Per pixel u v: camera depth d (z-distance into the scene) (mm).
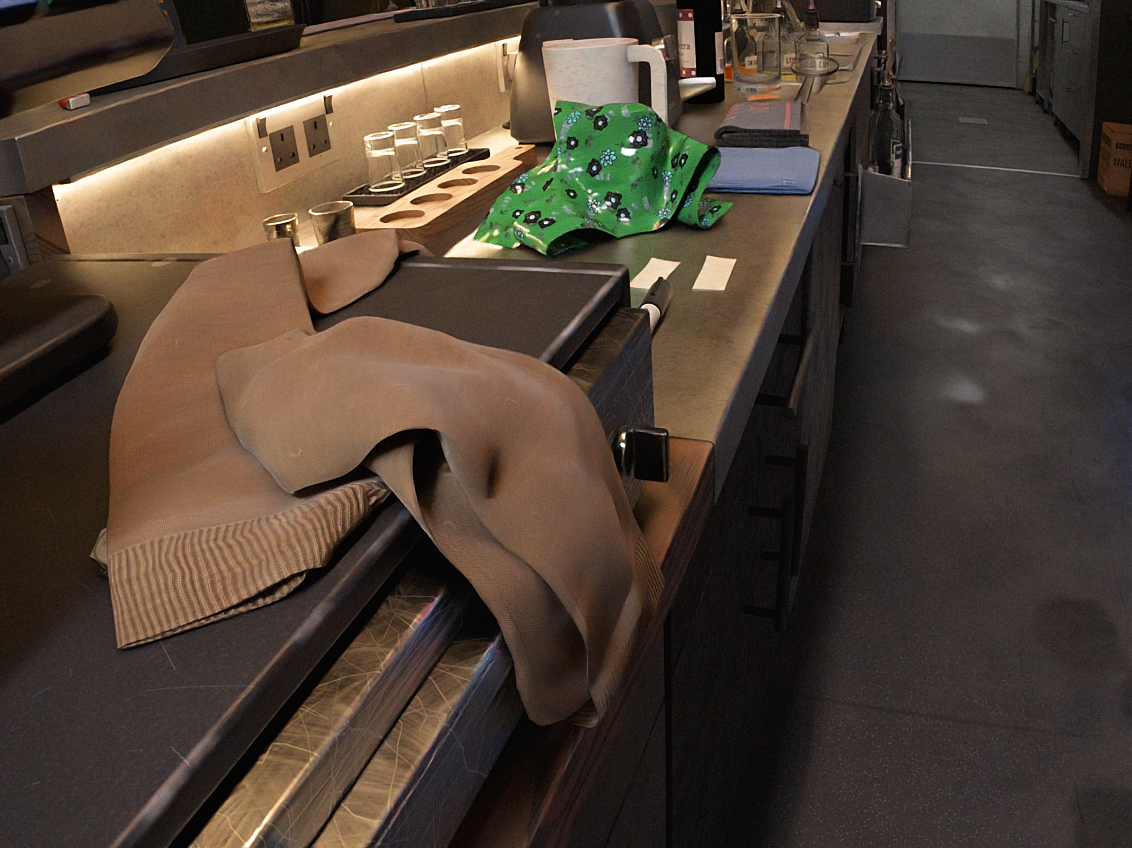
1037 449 1888
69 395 310
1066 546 1575
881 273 2952
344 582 198
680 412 475
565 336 312
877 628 1460
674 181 768
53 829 136
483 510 228
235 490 229
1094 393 2085
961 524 1684
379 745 191
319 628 188
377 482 226
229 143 803
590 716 288
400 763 185
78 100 641
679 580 403
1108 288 2700
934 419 2056
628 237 759
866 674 1369
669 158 782
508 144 1193
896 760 1205
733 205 824
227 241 822
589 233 780
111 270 461
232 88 742
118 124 627
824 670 1390
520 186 801
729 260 682
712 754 800
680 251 714
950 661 1364
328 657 299
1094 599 1431
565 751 280
